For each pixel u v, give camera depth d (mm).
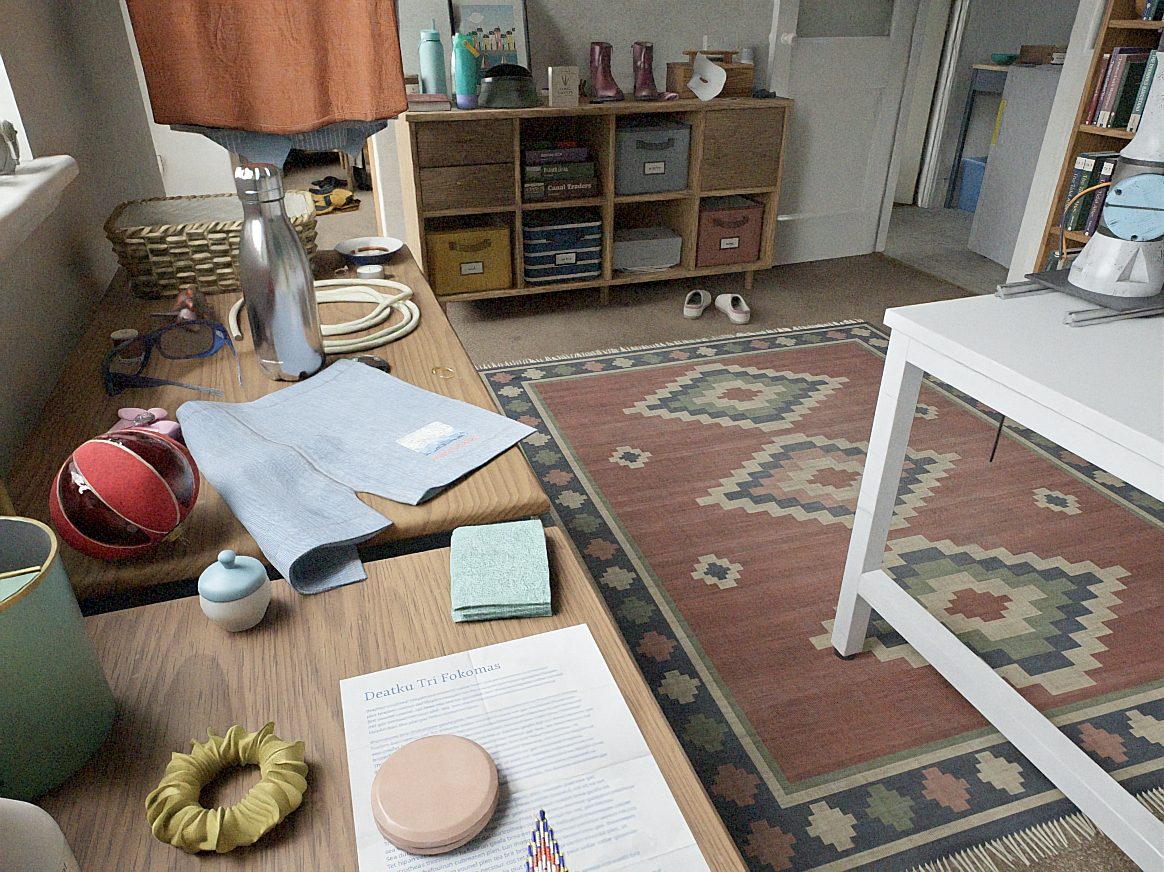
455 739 464
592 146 3228
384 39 1353
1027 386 1053
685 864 416
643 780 460
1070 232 2650
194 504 641
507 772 464
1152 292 1254
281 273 844
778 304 3418
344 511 670
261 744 456
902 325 1252
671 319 3255
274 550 608
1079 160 2602
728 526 1979
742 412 2520
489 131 2888
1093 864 1221
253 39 1321
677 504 2063
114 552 601
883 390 1333
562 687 521
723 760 1375
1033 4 4595
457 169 2912
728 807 1295
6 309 861
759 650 1605
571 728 492
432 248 3035
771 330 3153
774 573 1818
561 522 1991
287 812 432
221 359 961
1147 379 1048
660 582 1790
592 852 421
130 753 476
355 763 469
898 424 1333
